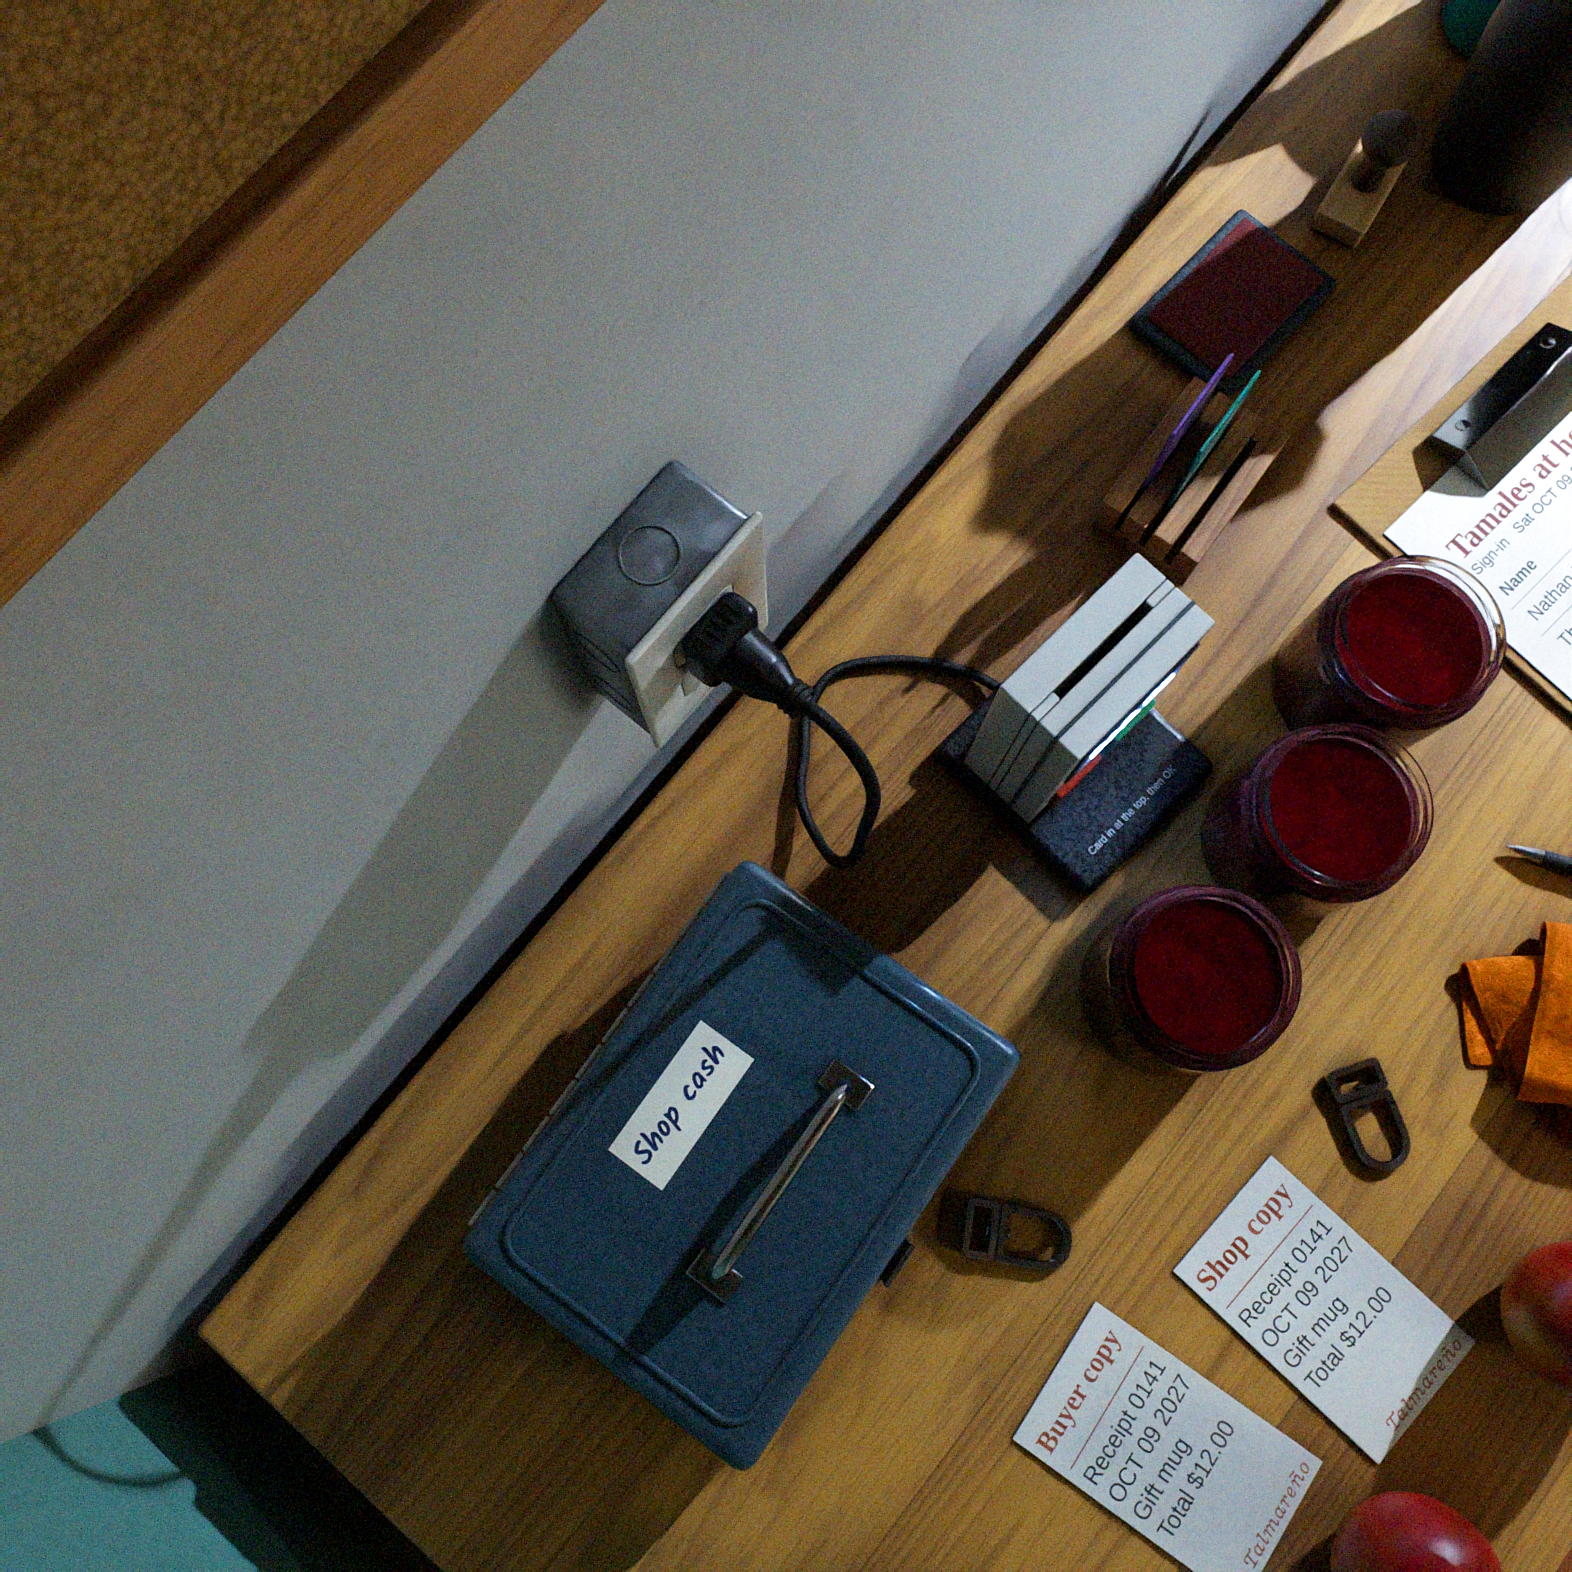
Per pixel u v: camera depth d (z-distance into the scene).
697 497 0.512
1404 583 0.711
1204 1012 0.664
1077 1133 0.725
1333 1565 0.649
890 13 0.428
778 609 0.797
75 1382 0.664
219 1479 0.744
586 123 0.336
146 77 0.212
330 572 0.374
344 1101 0.727
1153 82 0.718
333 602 0.386
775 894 0.678
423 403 0.358
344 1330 0.709
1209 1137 0.723
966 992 0.742
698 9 0.343
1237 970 0.668
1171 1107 0.727
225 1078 0.561
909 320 0.644
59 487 0.241
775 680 0.526
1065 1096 0.729
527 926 0.802
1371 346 0.825
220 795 0.405
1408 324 0.828
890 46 0.443
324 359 0.313
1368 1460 0.687
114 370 0.235
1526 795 0.762
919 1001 0.665
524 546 0.463
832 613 0.792
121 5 0.201
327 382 0.319
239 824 0.427
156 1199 0.588
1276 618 0.787
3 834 0.331
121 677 0.329
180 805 0.390
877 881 0.757
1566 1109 0.722
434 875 0.608
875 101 0.460
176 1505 0.693
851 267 0.541
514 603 0.487
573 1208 0.646
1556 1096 0.705
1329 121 0.861
